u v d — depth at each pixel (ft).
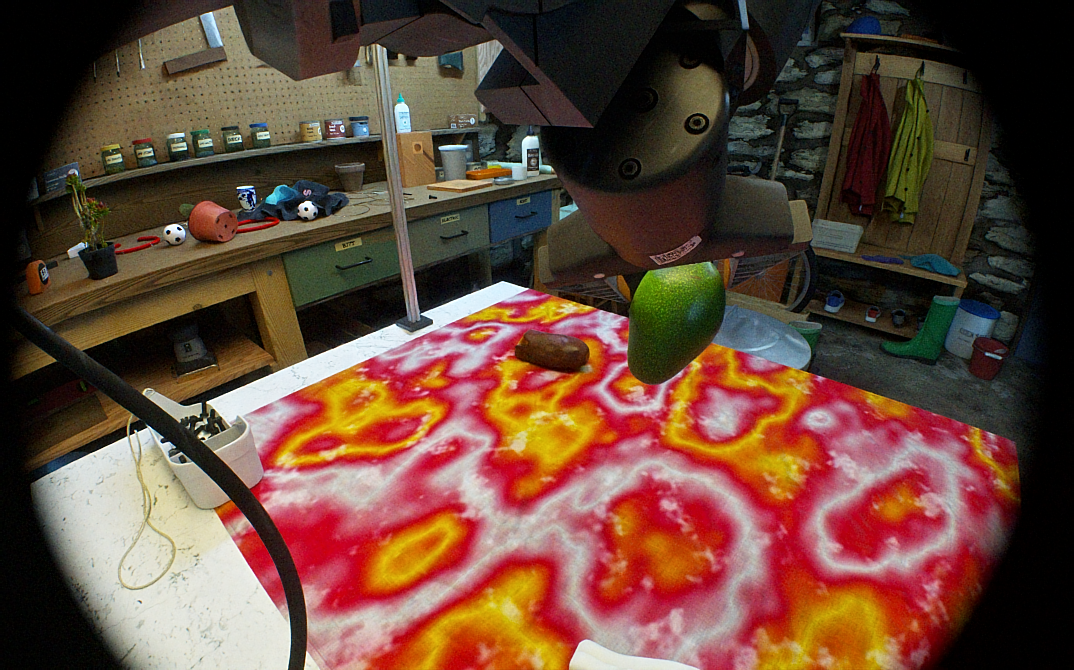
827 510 1.720
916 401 6.297
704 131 0.383
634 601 1.432
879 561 1.486
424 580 1.514
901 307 8.622
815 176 8.857
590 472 1.966
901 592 1.363
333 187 5.864
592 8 0.300
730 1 0.367
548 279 0.840
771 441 2.110
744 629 1.321
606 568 1.547
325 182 5.758
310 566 1.552
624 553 1.600
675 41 0.405
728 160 9.815
